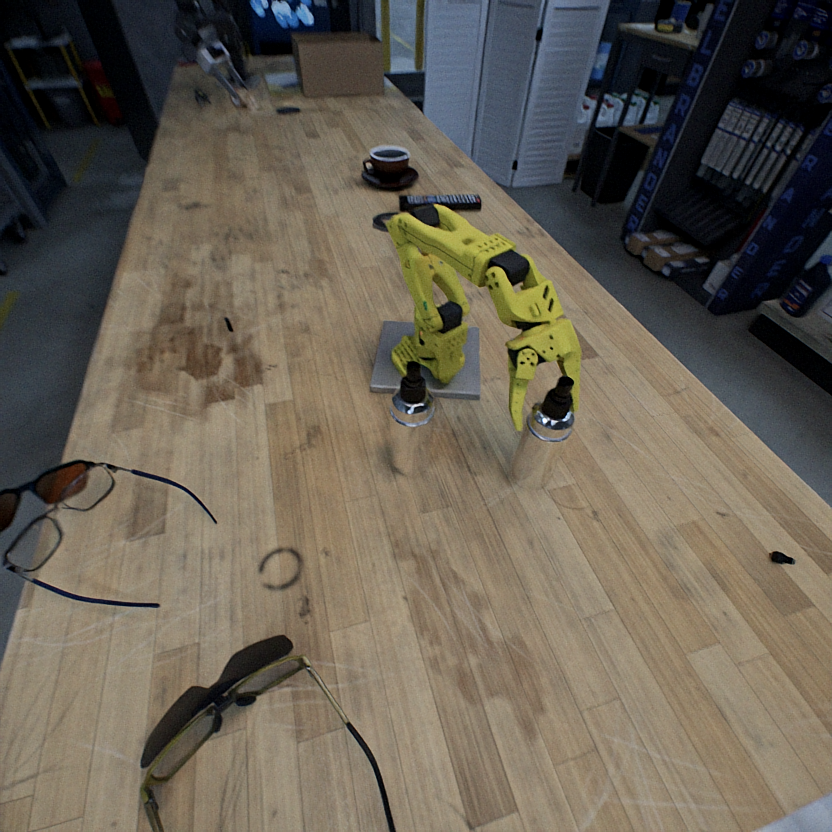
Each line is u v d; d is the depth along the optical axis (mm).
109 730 374
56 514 505
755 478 559
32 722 377
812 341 1787
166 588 452
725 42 1891
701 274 2329
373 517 511
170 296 797
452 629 432
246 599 447
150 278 835
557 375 678
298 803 346
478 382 643
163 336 721
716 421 622
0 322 2006
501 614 443
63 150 3457
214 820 338
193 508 514
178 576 461
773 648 428
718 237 2179
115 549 479
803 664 419
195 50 2782
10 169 2392
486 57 2821
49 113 4004
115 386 643
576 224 2787
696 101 2050
